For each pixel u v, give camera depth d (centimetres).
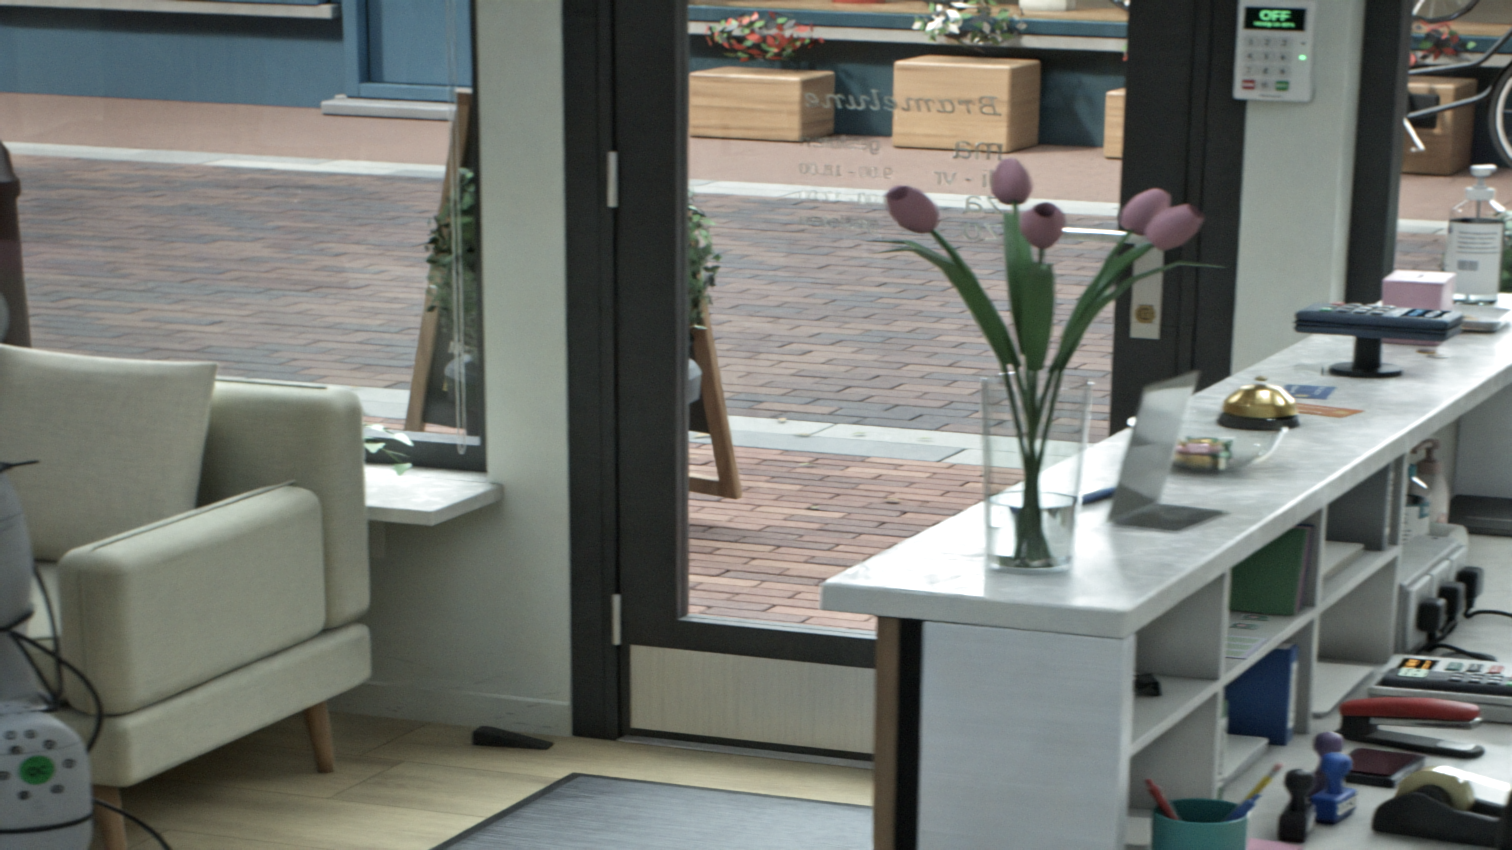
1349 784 350.1
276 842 553.0
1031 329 299.1
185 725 537.2
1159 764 338.5
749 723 603.0
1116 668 299.6
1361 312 409.1
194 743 540.4
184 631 532.6
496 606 610.9
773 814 569.7
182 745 537.4
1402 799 332.2
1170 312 552.6
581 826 561.9
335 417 563.7
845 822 566.0
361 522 576.2
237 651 547.5
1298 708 367.1
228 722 548.5
